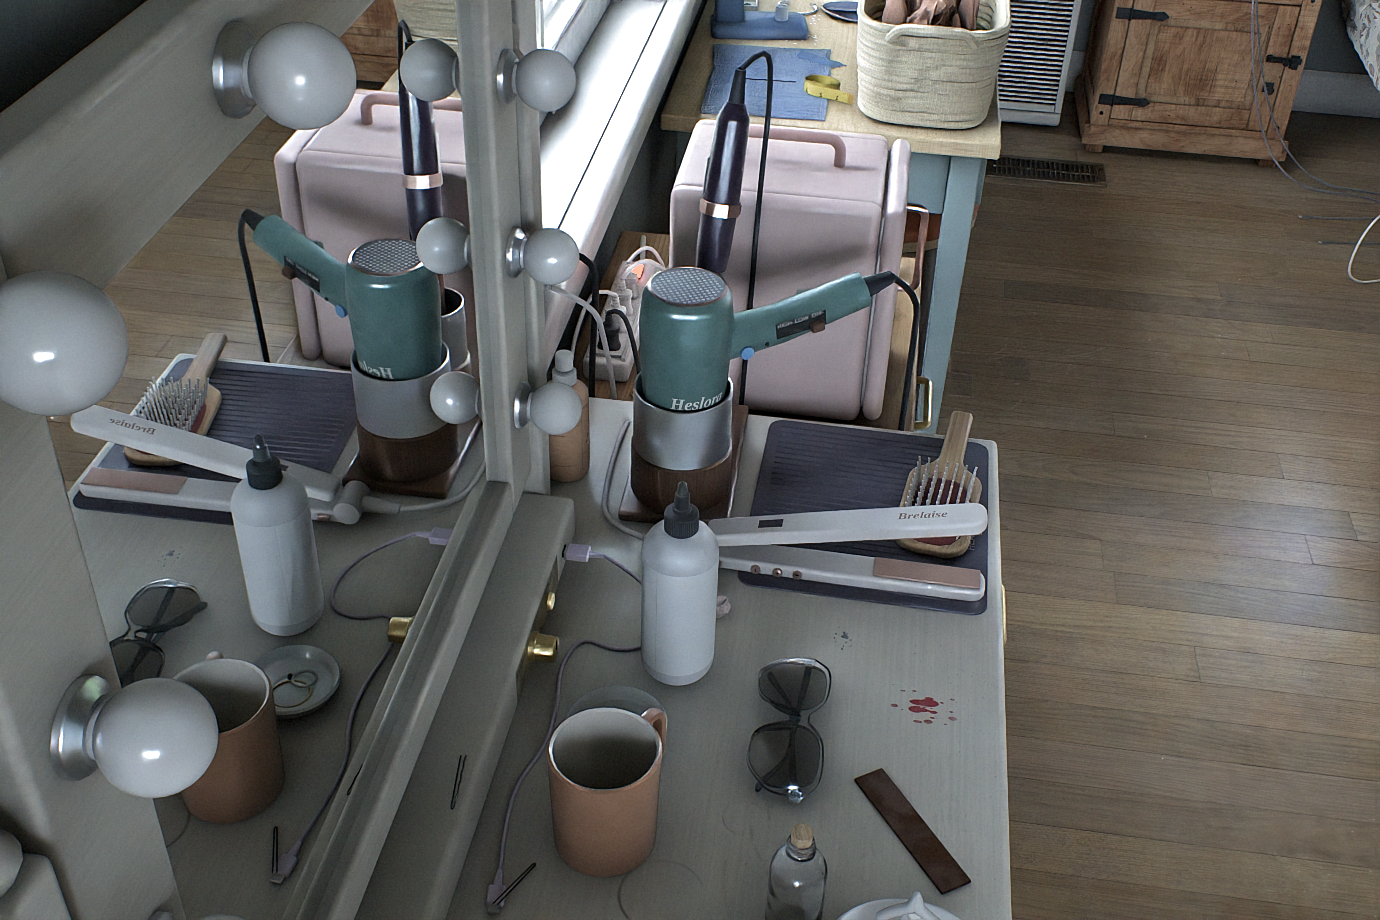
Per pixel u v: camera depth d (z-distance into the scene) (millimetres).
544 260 1149
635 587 1332
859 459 1495
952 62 2104
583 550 1328
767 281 1515
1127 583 2524
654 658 1211
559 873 1078
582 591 1326
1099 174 3805
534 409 1241
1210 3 3657
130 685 557
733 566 1346
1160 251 3490
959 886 1077
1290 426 2920
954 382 3010
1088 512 2679
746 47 2411
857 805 1138
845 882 1079
